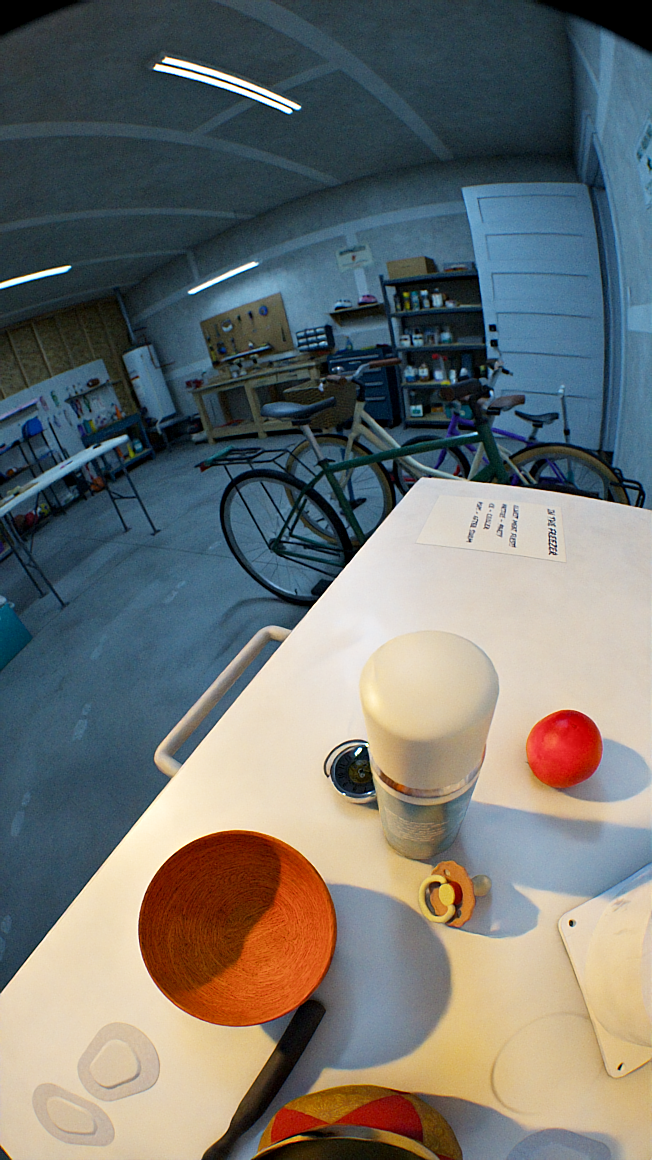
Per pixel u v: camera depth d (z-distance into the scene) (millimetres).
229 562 2343
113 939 205
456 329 3091
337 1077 122
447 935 180
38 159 697
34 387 3984
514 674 313
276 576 2101
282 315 3837
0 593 3144
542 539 449
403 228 2491
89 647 2014
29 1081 98
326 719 326
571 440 2762
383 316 3356
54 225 1573
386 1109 83
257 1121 99
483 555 450
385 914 200
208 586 2187
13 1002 153
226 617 1922
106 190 1409
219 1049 142
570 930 153
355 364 3544
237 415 5349
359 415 1576
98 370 4706
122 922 216
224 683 413
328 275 3238
